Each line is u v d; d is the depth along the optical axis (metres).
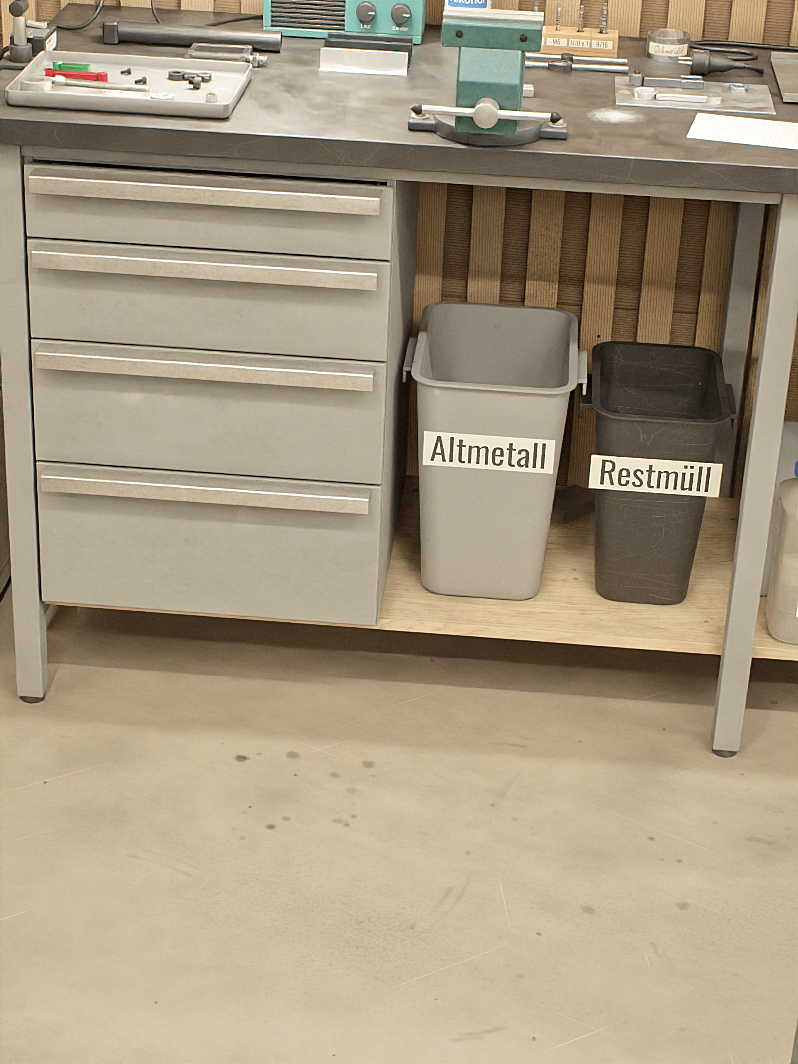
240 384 2.921
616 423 3.038
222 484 2.971
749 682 3.332
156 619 3.434
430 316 3.253
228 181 2.786
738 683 3.072
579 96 2.940
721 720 3.102
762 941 2.741
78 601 3.098
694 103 2.921
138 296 2.874
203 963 2.653
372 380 2.866
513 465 3.065
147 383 2.931
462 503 3.104
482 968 2.667
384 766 3.073
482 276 3.470
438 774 3.060
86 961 2.647
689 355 3.278
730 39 3.264
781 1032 2.581
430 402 3.028
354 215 2.798
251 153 2.724
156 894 2.776
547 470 3.064
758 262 3.441
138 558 3.057
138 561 3.060
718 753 3.133
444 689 3.274
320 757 3.087
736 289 3.379
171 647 3.355
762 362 2.846
